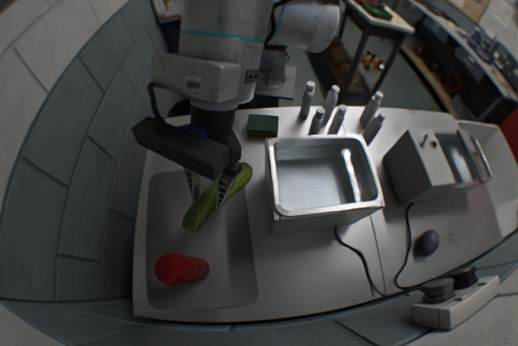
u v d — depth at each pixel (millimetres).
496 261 310
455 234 472
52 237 407
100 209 665
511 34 771
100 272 602
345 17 1942
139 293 413
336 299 418
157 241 469
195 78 169
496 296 160
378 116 497
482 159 455
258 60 206
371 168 377
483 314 138
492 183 818
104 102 700
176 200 518
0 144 235
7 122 252
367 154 391
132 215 900
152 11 1025
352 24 2807
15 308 166
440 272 427
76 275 472
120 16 703
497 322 99
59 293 375
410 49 2291
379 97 527
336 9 233
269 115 609
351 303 412
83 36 498
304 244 478
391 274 437
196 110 229
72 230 499
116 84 776
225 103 207
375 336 231
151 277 429
